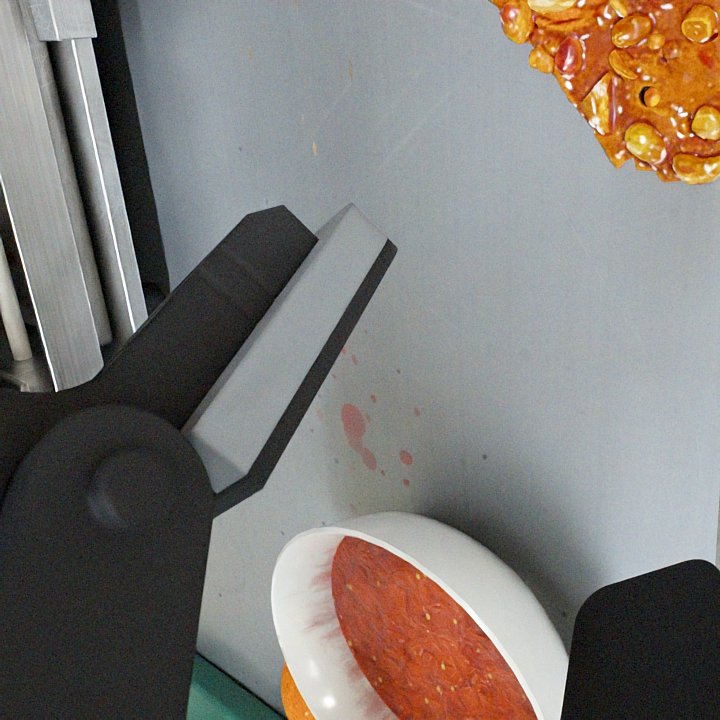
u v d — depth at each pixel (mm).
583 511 281
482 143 256
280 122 315
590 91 220
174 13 334
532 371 275
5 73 321
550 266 255
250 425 59
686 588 98
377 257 79
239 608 490
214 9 317
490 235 266
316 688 353
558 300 258
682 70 202
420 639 324
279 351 64
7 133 327
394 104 274
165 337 62
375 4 265
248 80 319
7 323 403
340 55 282
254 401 60
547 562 302
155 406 59
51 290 356
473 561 275
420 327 303
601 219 237
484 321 281
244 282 71
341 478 371
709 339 228
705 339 229
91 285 389
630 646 98
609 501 272
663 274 231
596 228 240
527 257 260
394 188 287
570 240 247
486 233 267
